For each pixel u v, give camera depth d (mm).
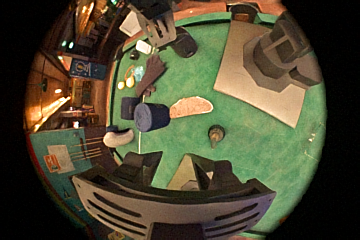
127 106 411
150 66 418
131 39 527
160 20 98
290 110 133
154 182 481
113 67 692
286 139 146
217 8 197
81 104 6501
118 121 686
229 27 224
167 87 394
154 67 403
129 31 715
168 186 400
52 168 521
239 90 232
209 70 293
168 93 392
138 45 377
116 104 702
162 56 406
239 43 208
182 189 343
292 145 128
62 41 1239
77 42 2712
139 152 534
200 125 322
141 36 454
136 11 69
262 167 190
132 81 506
